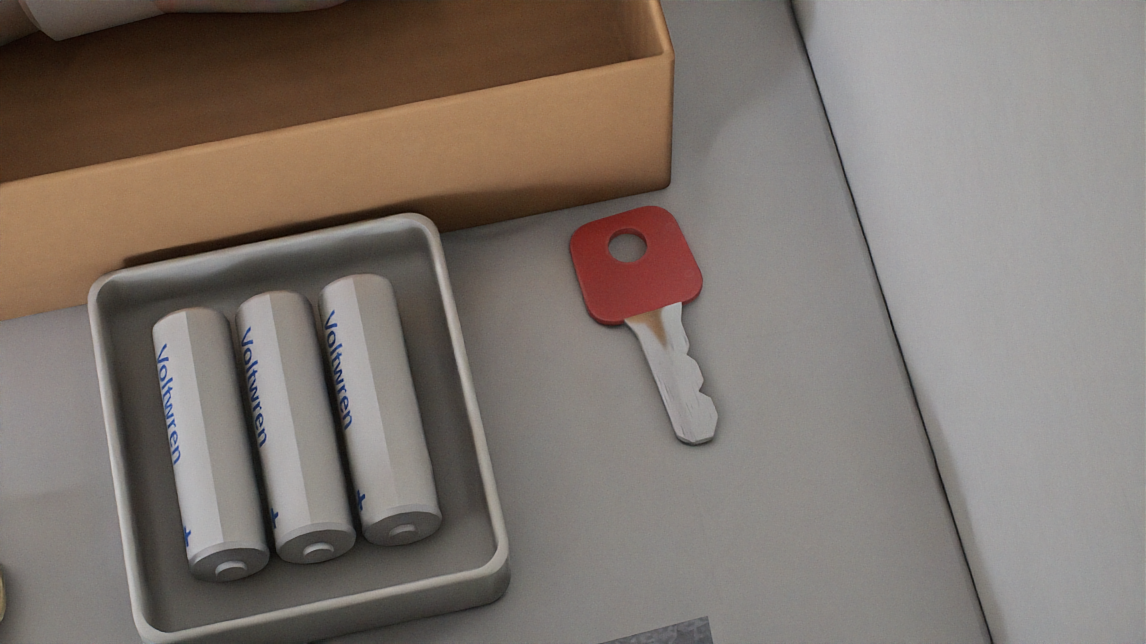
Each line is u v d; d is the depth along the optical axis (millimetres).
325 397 459
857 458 467
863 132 474
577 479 466
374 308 463
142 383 474
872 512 462
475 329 481
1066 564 391
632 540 460
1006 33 366
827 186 494
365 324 461
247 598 454
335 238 474
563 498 464
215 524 443
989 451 426
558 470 467
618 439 469
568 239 490
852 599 454
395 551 458
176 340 460
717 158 498
